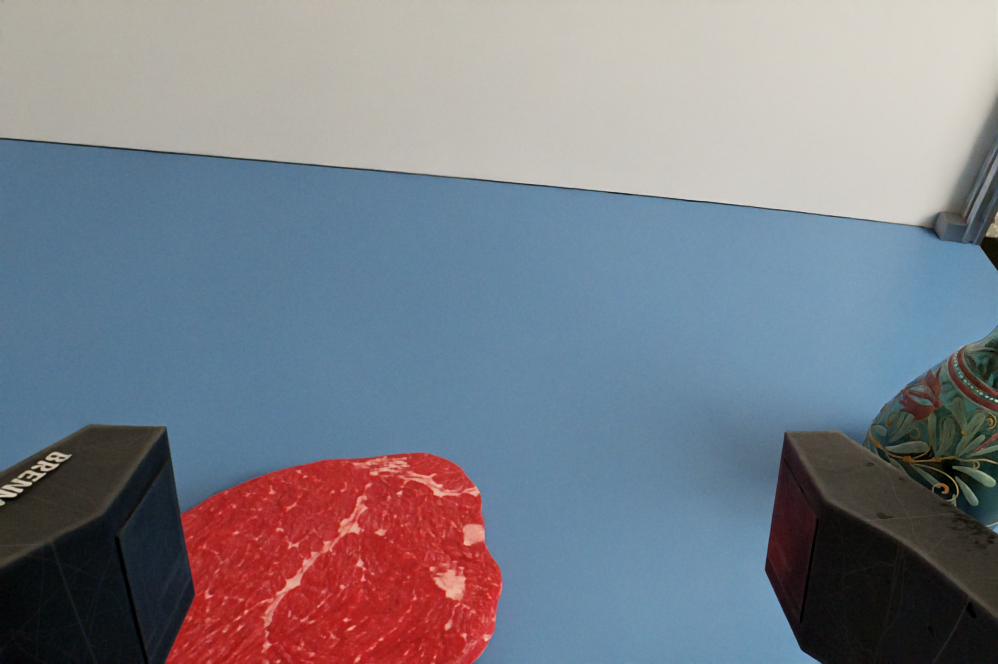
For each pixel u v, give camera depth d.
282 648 0.390
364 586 0.435
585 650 0.486
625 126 0.820
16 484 0.070
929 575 0.103
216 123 0.639
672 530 0.581
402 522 0.475
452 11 0.674
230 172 0.650
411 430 0.547
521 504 0.543
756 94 0.858
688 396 0.687
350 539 0.451
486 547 0.491
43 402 0.434
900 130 0.963
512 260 0.721
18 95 0.550
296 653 0.391
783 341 0.791
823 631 0.116
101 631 0.072
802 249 0.924
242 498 0.439
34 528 0.066
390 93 0.695
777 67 0.847
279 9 0.607
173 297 0.534
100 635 0.072
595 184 0.849
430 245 0.691
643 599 0.530
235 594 0.398
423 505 0.491
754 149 0.902
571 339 0.680
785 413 0.719
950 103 0.965
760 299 0.826
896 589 0.108
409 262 0.665
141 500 0.079
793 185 0.954
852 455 0.124
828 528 0.112
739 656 0.528
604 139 0.820
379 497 0.481
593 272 0.755
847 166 0.967
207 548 0.408
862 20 0.850
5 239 0.500
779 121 0.891
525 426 0.593
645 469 0.612
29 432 0.417
